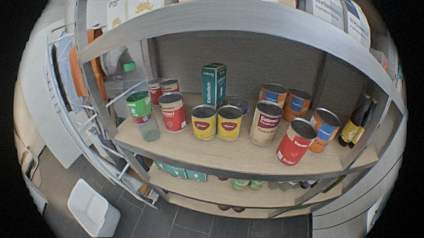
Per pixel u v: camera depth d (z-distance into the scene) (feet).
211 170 0.939
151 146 1.080
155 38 1.592
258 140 1.057
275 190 1.646
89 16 1.303
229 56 1.629
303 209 1.994
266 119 0.909
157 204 2.681
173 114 1.116
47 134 1.621
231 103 1.510
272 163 0.903
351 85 1.156
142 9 0.559
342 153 0.804
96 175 2.979
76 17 0.317
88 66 0.686
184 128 1.289
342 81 1.221
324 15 0.340
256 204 1.496
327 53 1.023
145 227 2.000
